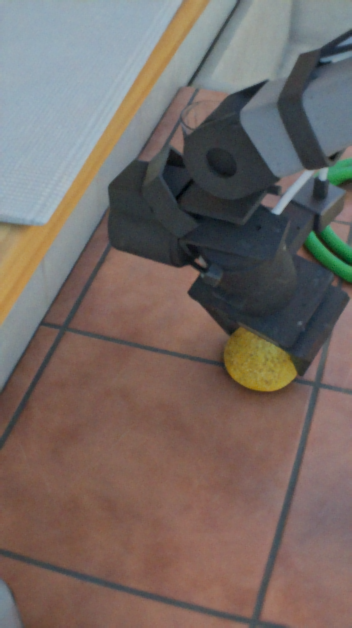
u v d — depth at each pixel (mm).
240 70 1405
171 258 650
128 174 656
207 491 693
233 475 705
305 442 730
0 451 724
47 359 806
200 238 627
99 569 638
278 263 638
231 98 590
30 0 345
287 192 664
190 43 1209
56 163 252
